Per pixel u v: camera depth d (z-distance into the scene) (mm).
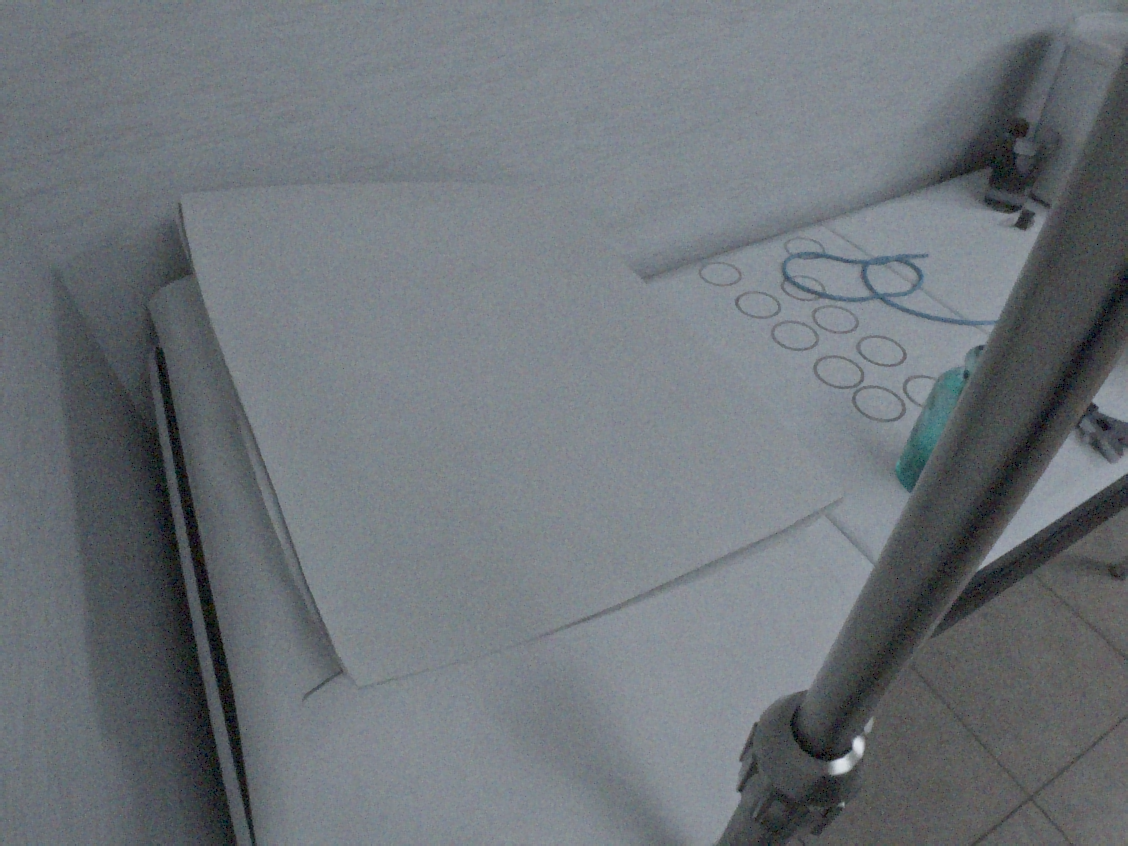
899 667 177
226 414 487
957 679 1347
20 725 300
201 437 494
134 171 623
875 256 1016
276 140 667
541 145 808
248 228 570
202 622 490
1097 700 1305
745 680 450
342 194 653
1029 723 1281
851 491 714
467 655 341
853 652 182
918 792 1204
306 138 679
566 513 417
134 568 550
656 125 866
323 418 436
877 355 862
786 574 482
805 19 870
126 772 388
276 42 614
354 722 350
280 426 424
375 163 728
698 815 423
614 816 399
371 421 443
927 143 1138
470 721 369
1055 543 685
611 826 398
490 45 708
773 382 830
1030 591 1478
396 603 354
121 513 571
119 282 676
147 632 521
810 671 484
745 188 1006
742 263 1006
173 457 594
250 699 371
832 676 195
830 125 1007
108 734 385
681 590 440
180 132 622
